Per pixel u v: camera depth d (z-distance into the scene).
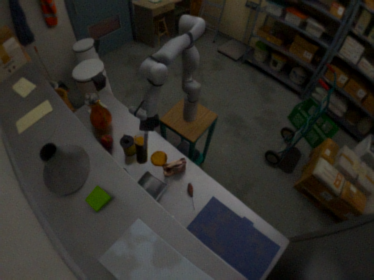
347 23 1.604
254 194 1.937
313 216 1.803
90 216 0.430
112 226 0.422
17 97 0.628
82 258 0.377
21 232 0.280
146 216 0.439
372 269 0.329
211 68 2.925
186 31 0.785
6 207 0.288
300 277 0.688
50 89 0.646
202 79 2.780
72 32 2.285
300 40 2.169
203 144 2.222
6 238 0.219
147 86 0.722
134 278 0.302
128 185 0.476
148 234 0.347
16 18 1.423
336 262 0.541
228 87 2.719
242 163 2.116
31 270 0.218
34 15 1.680
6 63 0.767
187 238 0.417
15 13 1.373
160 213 0.445
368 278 0.318
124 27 2.976
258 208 1.861
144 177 1.020
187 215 0.959
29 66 0.733
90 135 0.546
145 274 0.308
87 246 0.393
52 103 0.609
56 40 2.172
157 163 1.089
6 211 0.278
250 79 2.842
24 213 0.348
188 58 0.927
